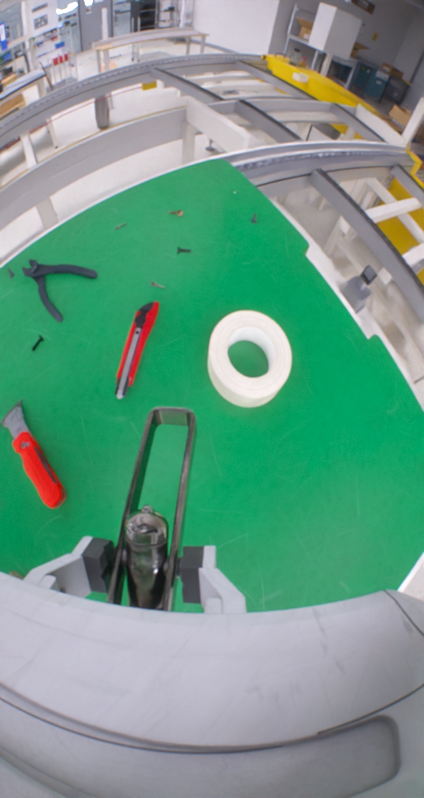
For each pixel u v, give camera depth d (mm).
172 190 548
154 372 430
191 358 444
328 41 1015
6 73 1766
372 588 386
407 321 1606
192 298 474
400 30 2118
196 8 2539
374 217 792
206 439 415
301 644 56
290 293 507
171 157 1737
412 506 432
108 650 52
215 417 425
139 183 545
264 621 65
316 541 397
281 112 875
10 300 426
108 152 692
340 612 65
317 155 746
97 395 408
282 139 740
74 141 1743
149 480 388
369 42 2628
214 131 687
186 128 757
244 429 427
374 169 898
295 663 51
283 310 494
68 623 57
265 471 415
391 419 470
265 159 691
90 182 1577
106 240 487
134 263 479
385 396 481
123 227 501
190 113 709
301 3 1740
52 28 1916
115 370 422
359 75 3028
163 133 754
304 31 2086
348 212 719
